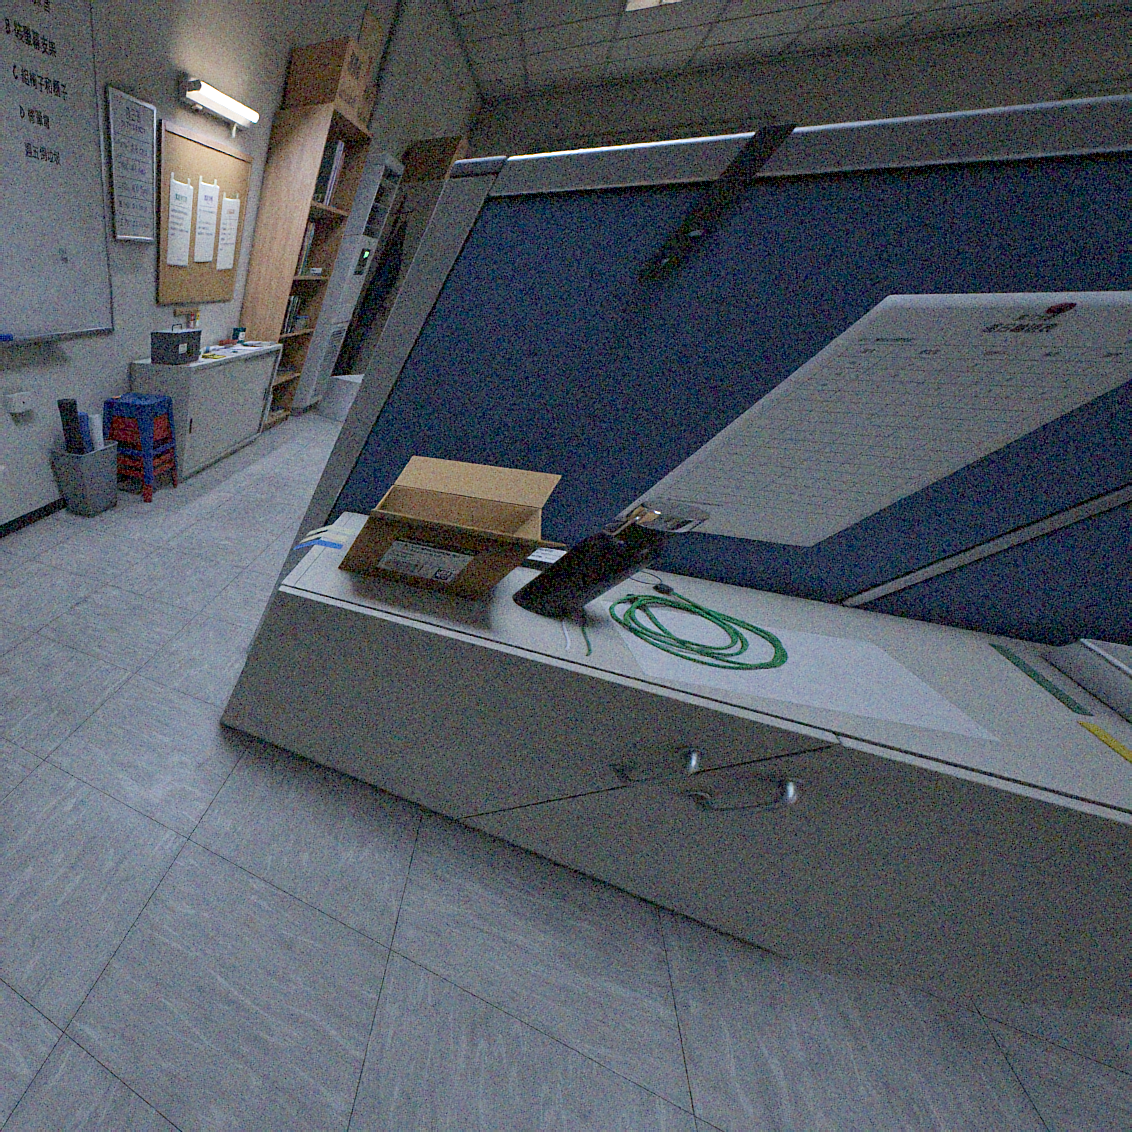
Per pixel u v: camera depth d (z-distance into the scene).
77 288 1.602
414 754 0.765
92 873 0.861
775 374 0.438
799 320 0.407
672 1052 0.657
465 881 0.846
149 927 0.789
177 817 0.950
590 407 0.525
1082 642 0.454
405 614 0.546
